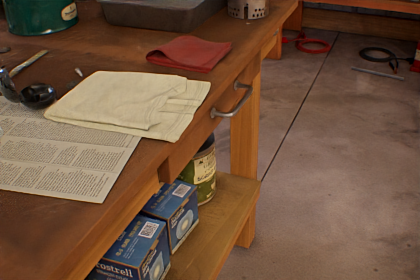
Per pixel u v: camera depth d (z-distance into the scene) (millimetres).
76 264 511
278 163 1870
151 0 1114
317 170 1820
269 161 1884
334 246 1471
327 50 2842
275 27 954
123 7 931
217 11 1020
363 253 1438
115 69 779
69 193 499
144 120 609
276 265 1415
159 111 635
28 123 631
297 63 2706
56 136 600
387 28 2997
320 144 1976
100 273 925
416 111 2187
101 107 641
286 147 1966
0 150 576
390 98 2307
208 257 1065
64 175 527
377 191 1695
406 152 1900
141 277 889
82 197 492
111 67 786
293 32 3152
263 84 2483
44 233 448
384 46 2900
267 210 1633
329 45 2888
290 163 1867
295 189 1726
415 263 1390
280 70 2629
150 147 574
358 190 1705
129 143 580
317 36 3075
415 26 2913
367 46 2905
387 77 2514
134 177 523
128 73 728
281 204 1657
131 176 525
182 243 1106
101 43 888
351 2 2446
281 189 1729
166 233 984
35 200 493
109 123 604
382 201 1646
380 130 2053
